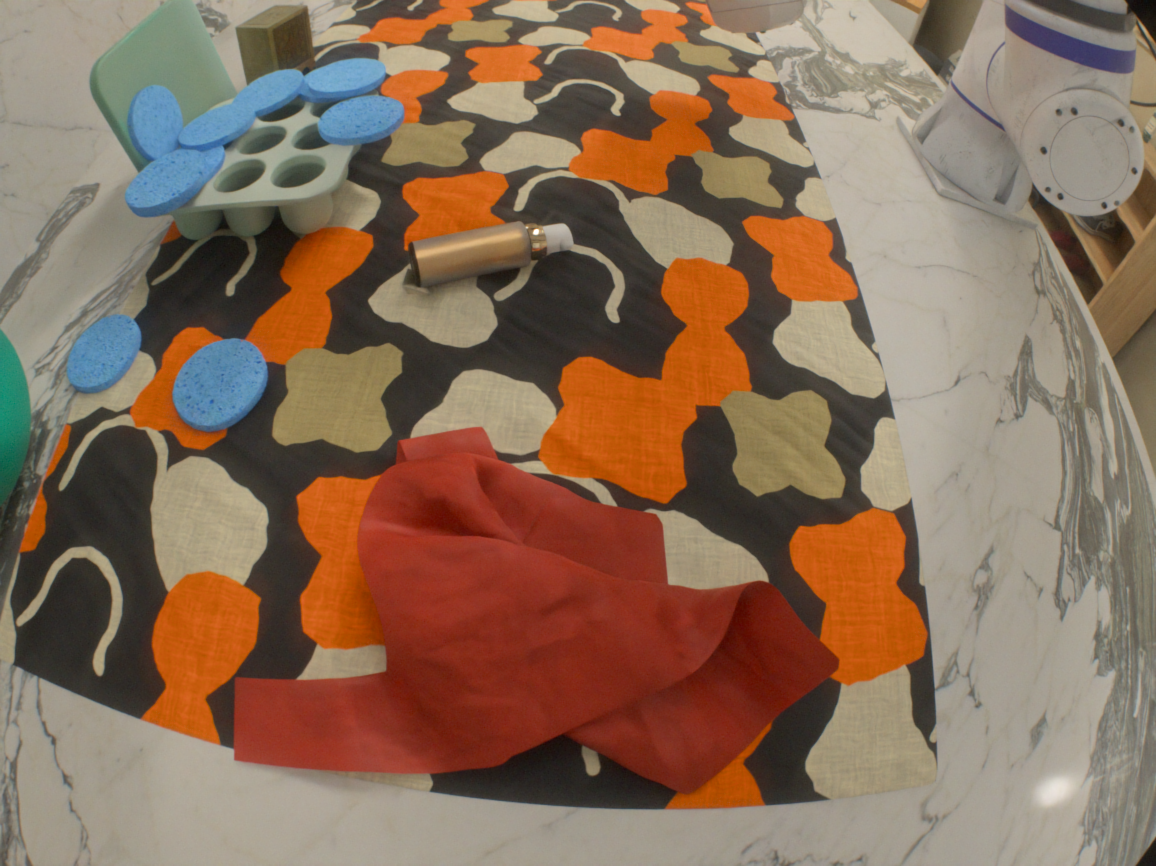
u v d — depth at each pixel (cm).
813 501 42.6
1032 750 33.0
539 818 31.2
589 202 57.0
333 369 45.4
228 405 42.1
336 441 42.3
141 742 30.2
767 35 87.5
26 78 41.9
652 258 53.7
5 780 26.1
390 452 42.2
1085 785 30.9
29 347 44.7
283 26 60.5
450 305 49.2
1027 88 42.0
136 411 42.2
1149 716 33.3
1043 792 31.1
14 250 49.3
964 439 46.8
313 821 29.7
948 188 65.7
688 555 40.0
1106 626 38.1
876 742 33.9
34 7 37.7
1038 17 34.7
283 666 34.2
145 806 28.1
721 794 32.2
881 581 39.8
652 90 70.5
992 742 33.5
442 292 49.8
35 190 50.3
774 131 68.3
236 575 36.8
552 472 42.4
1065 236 158.8
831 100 76.3
